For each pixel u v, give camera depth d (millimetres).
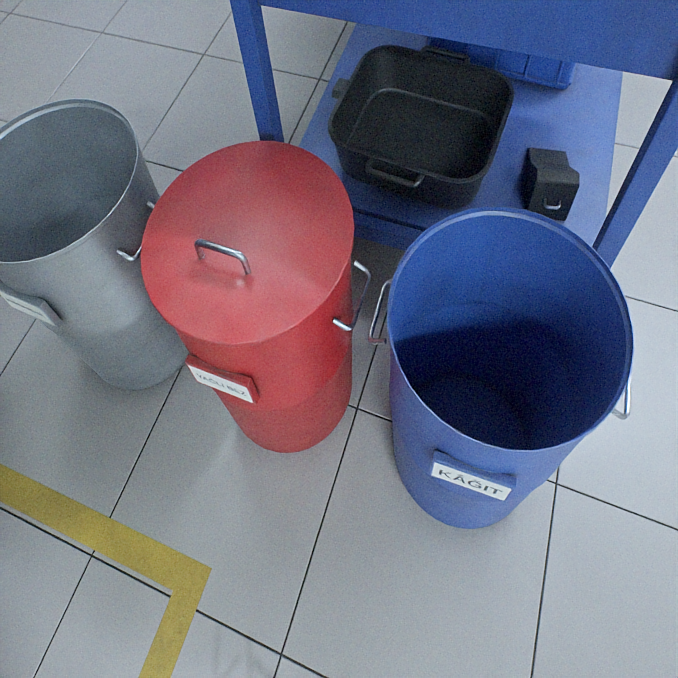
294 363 810
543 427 1011
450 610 972
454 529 1035
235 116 1623
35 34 1905
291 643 967
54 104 989
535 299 900
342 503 1073
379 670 938
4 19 1969
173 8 1911
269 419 955
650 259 1279
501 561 1003
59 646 993
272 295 731
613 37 716
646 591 963
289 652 961
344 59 1436
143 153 1580
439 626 962
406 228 1165
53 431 1193
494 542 1019
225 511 1083
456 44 1341
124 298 971
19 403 1232
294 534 1053
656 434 1089
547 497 1049
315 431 1064
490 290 941
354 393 1179
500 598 975
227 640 977
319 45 1749
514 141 1252
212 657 966
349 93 1240
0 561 1072
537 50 768
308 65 1706
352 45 1461
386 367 1202
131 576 1042
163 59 1779
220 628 987
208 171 850
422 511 1054
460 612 969
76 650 988
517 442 1096
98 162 1095
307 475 1104
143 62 1781
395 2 793
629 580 973
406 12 799
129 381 1179
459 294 955
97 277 900
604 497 1041
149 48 1813
